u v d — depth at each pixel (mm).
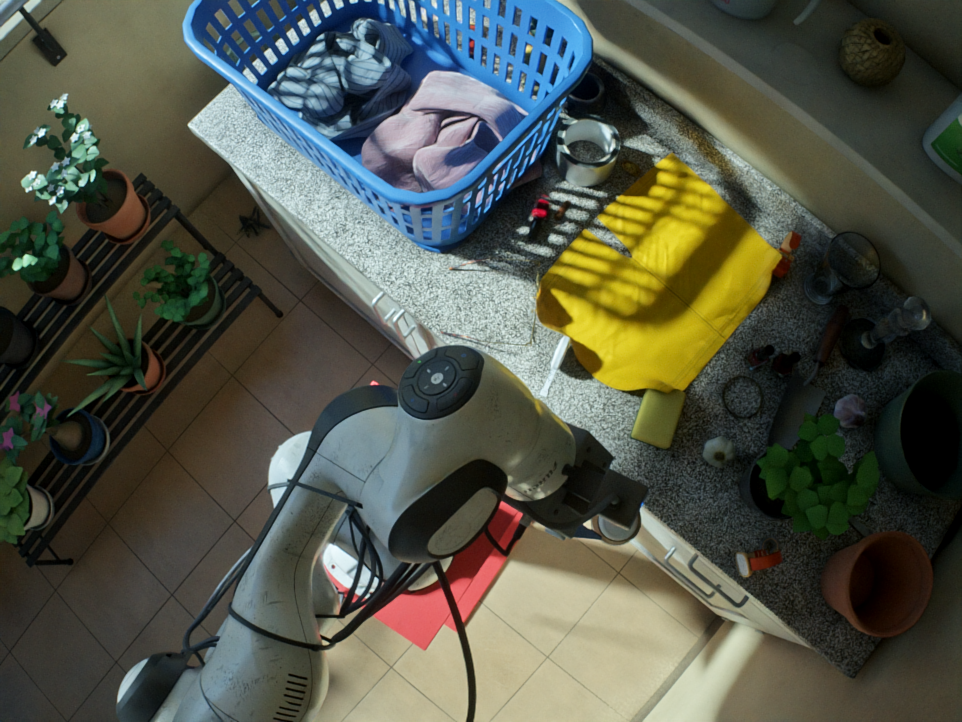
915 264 962
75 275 1454
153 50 1502
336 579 1144
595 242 1127
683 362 1077
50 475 1688
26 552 1638
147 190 1594
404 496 527
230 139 1189
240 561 839
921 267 956
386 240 1135
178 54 1583
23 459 1915
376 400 606
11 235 1303
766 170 1071
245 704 525
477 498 539
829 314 1095
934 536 1003
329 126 1163
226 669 541
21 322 1495
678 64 1015
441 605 1132
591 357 1081
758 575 999
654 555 1678
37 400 1387
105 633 1791
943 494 948
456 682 1763
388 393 621
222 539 1859
